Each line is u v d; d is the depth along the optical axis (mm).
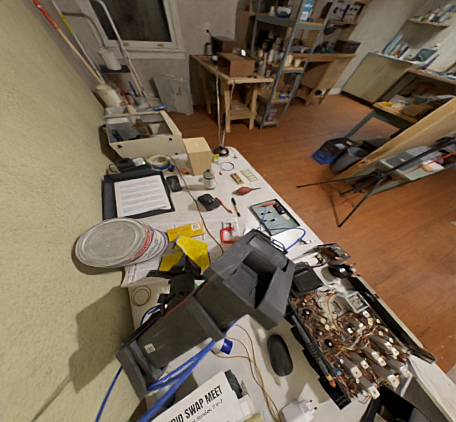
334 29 2419
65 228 370
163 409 323
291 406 330
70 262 340
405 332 359
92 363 285
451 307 1091
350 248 1307
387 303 1076
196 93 2614
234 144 2115
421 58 2605
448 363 909
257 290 158
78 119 729
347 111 3118
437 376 384
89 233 363
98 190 594
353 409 342
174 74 2256
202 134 2208
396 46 2853
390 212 1582
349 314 402
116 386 306
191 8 1731
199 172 728
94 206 521
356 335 367
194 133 2208
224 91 1789
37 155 395
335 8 2008
